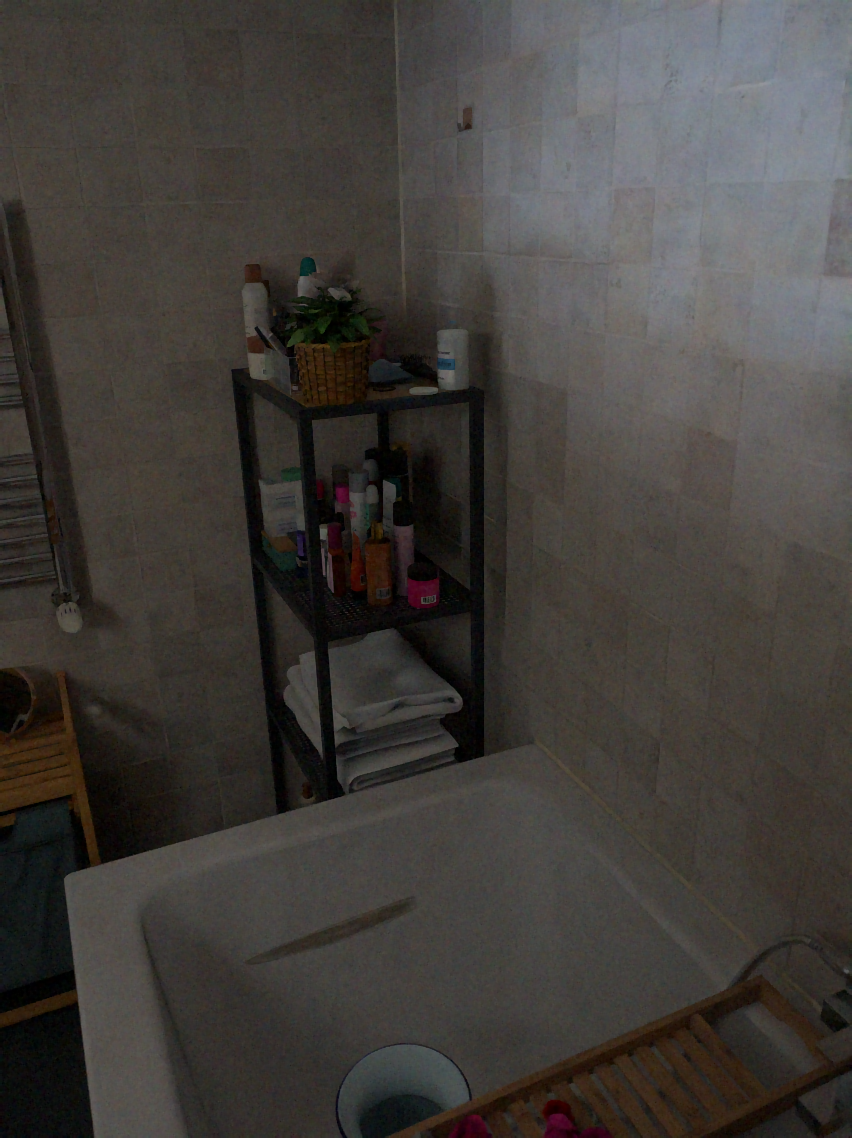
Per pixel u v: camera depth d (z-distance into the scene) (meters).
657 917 1.423
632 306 1.353
